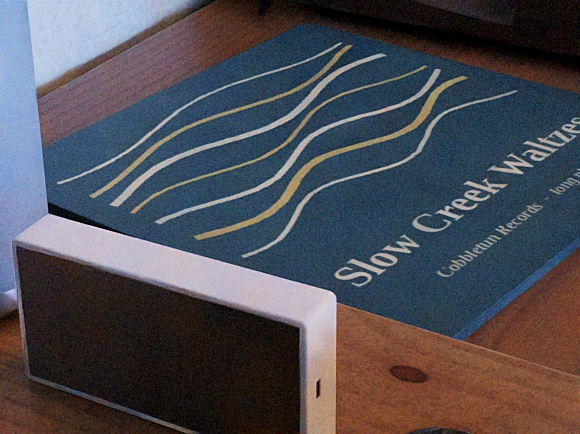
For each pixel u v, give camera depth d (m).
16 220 0.651
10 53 0.622
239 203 0.856
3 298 0.660
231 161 0.905
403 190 0.861
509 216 0.827
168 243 0.819
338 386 0.618
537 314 0.750
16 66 0.628
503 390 0.609
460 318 0.737
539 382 0.613
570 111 0.945
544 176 0.868
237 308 0.551
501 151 0.899
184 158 0.912
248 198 0.861
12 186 0.644
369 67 1.024
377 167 0.888
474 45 1.069
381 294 0.761
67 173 0.901
